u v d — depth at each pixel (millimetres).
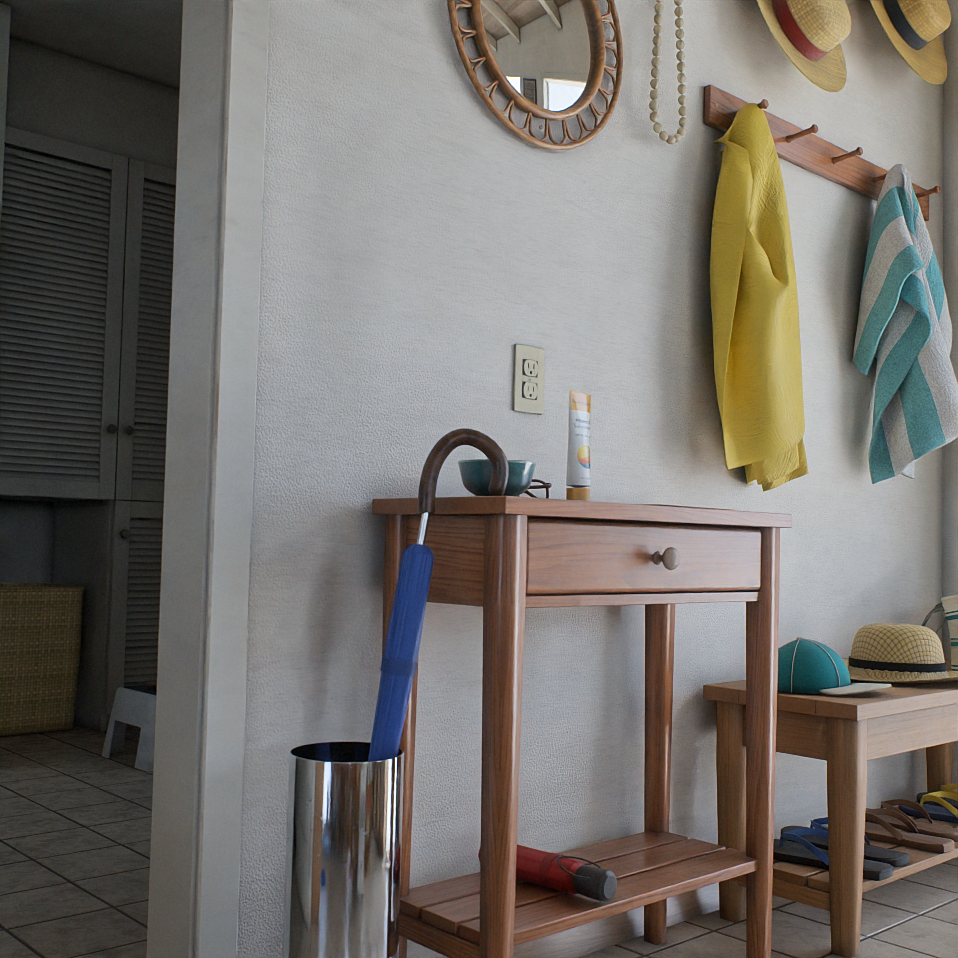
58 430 3984
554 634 1961
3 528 4363
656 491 2160
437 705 1778
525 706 1910
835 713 1994
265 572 1572
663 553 1675
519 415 1915
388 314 1729
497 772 1472
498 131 1896
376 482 1706
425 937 1570
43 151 3957
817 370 2561
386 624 1660
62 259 3998
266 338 1581
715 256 2213
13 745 3772
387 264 1729
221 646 1509
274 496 1584
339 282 1668
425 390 1775
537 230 1954
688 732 2211
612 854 1886
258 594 1563
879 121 2780
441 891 1664
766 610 1887
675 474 2201
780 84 2483
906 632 2336
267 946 1561
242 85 1550
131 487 4153
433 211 1794
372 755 1475
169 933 1520
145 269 4210
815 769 2520
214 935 1493
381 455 1714
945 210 3000
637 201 2140
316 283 1640
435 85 1803
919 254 2615
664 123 2201
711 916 2192
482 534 1528
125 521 4133
